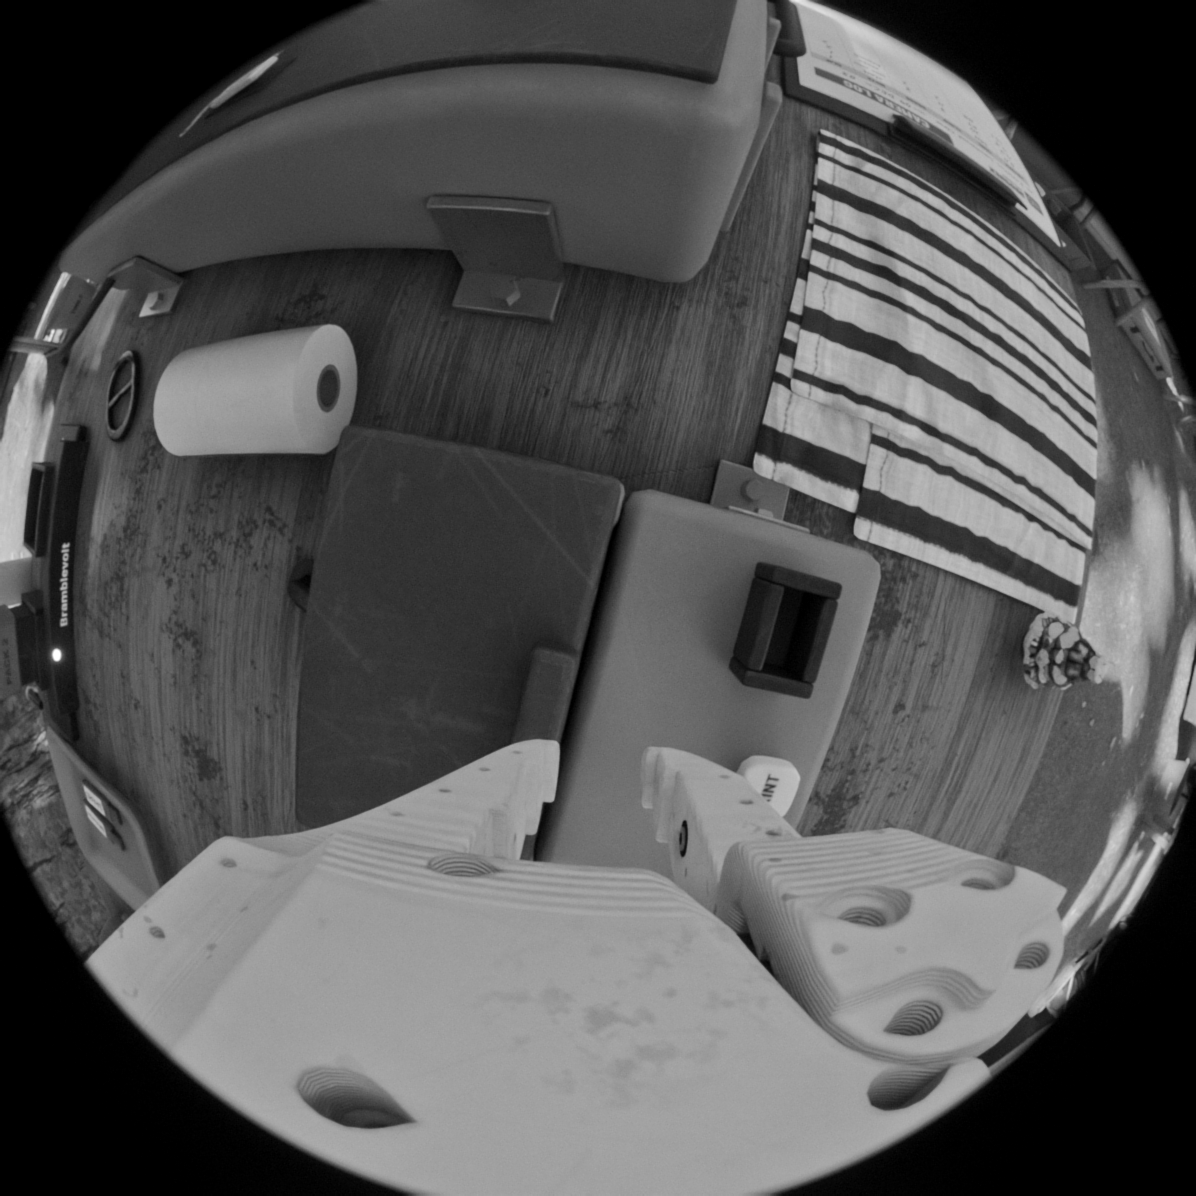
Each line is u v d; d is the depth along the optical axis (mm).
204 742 211
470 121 87
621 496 134
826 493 189
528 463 124
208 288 186
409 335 188
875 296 177
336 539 127
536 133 93
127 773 218
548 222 133
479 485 125
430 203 127
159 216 99
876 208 171
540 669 117
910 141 157
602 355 188
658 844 142
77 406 194
